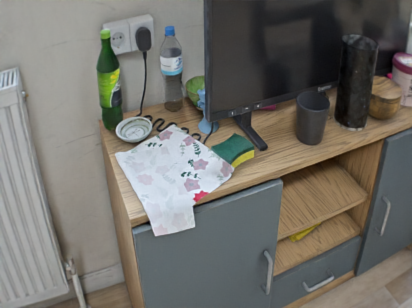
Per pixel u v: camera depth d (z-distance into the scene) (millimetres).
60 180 1165
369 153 1168
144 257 872
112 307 1345
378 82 1144
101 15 1013
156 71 1154
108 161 1045
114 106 1035
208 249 946
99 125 1112
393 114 1101
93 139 1158
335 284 1393
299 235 1241
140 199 865
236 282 1047
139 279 923
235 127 1090
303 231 1253
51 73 1018
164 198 876
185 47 1161
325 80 1114
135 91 1153
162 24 1099
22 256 1067
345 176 1272
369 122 1114
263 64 997
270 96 1051
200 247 932
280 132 1072
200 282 986
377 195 1171
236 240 974
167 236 874
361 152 1204
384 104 1082
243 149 965
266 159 985
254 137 1030
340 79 1054
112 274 1395
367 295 1369
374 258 1342
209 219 905
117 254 1382
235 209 927
